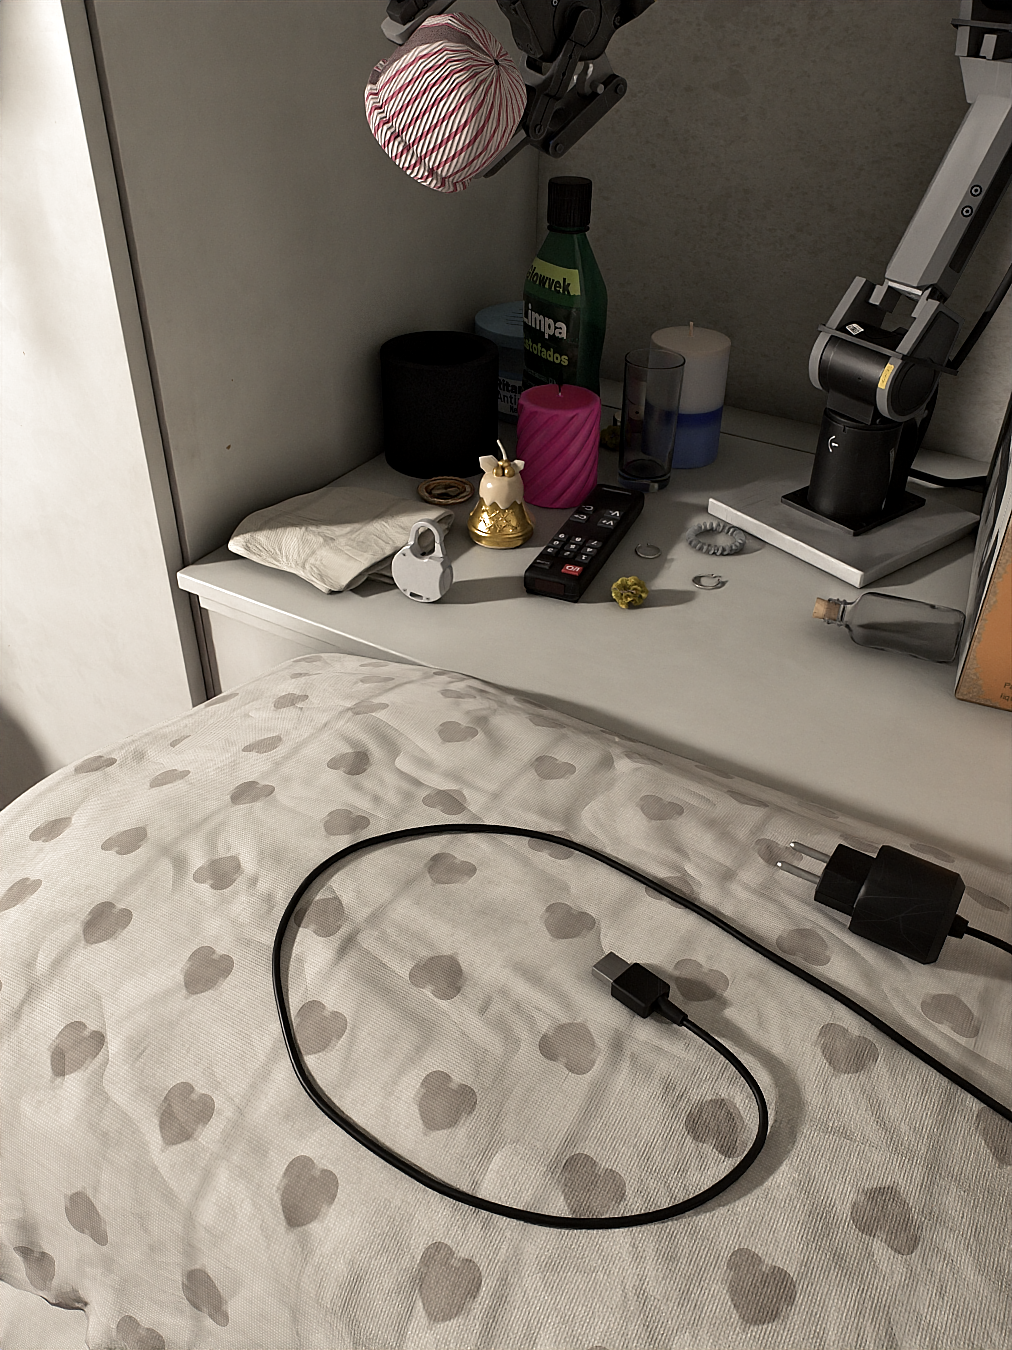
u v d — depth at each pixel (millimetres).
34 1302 527
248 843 506
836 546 887
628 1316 345
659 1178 373
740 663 774
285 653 876
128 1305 420
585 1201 367
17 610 1020
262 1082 415
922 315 823
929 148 960
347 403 994
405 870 487
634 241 1140
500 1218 367
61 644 1010
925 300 836
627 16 601
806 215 1040
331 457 998
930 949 444
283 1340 381
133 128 710
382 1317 363
